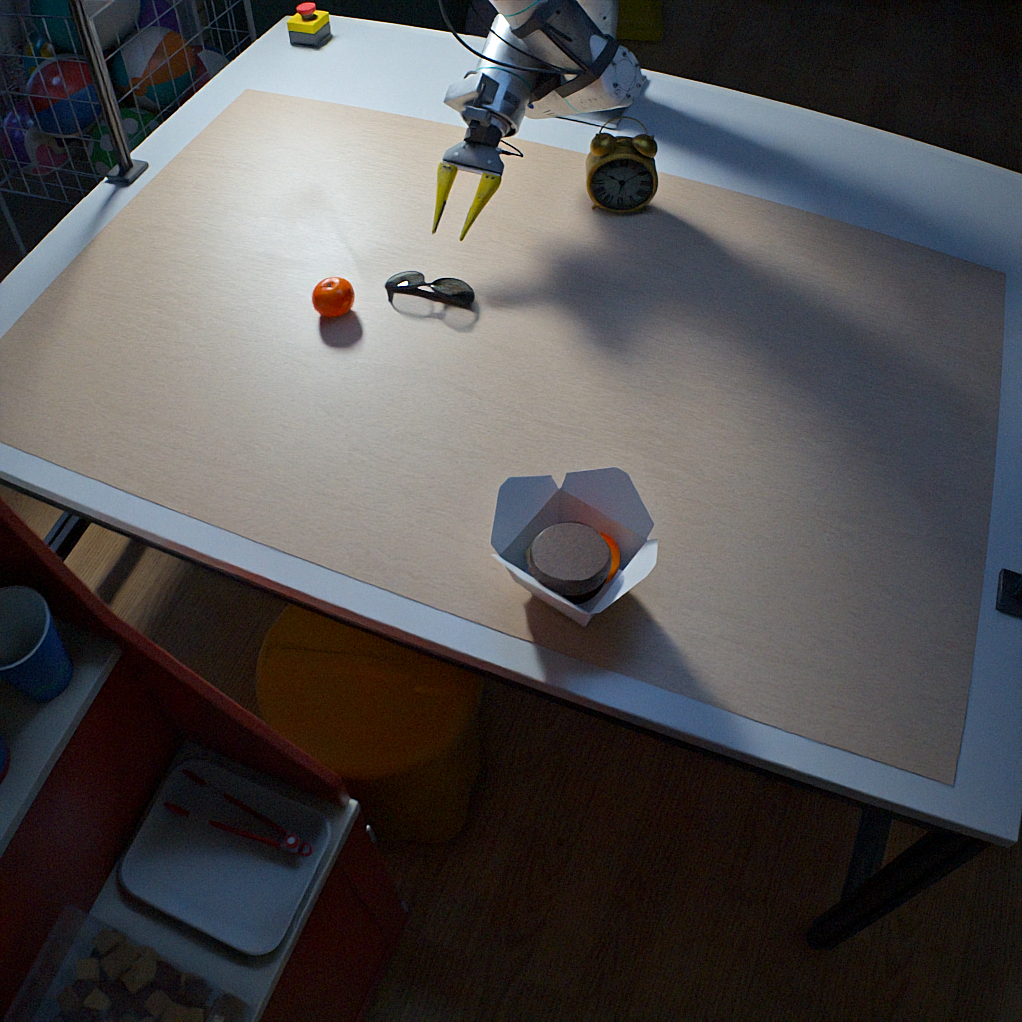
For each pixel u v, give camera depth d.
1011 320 1.419
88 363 1.385
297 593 1.163
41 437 1.303
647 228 1.535
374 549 1.187
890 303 1.435
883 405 1.313
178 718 0.994
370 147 1.682
